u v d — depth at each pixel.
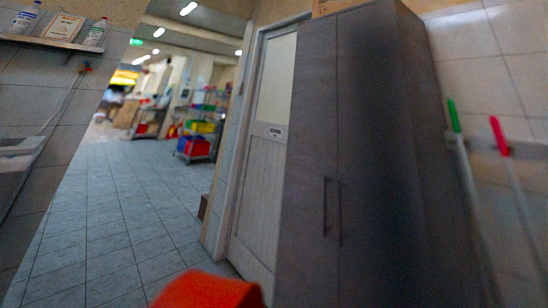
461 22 1.096
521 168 0.779
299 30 1.334
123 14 1.925
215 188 2.066
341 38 1.061
